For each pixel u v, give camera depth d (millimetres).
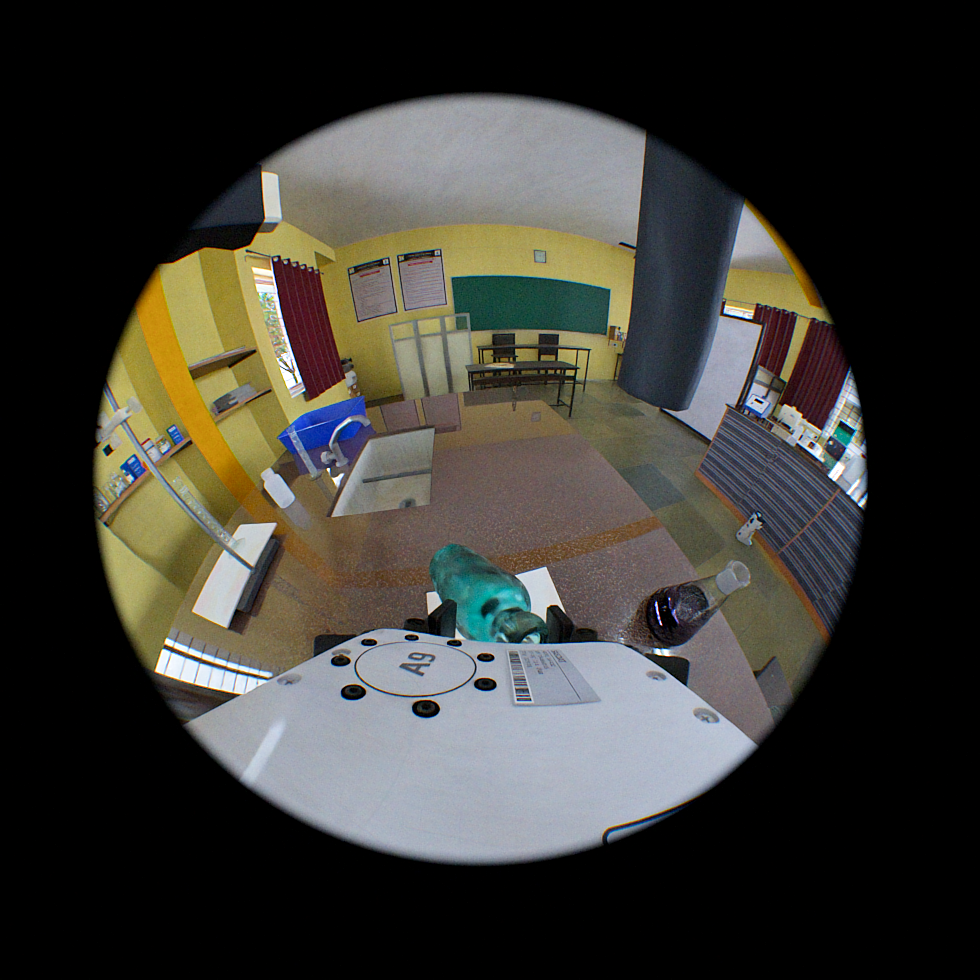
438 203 1610
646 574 306
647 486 1691
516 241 2647
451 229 2388
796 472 599
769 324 1203
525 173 998
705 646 175
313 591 317
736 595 747
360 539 420
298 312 1682
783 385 1360
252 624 237
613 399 3552
